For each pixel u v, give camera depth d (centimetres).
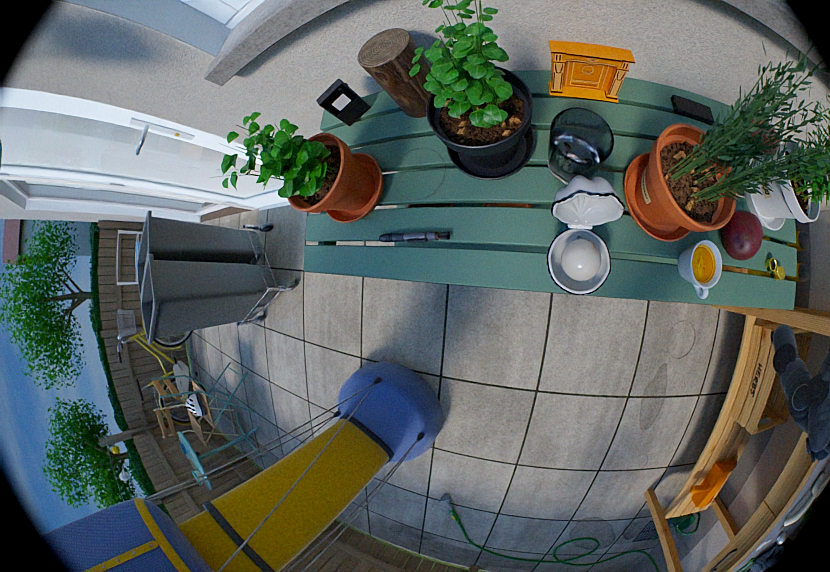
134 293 181.0
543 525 92.1
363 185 38.7
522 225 34.2
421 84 31.3
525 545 94.8
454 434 113.2
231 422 211.0
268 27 20.2
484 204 59.7
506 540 100.0
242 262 138.3
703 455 45.3
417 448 101.3
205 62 25.1
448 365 113.8
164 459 139.1
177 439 181.0
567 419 92.4
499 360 104.9
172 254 90.0
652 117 24.3
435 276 39.4
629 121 26.2
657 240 26.2
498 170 34.7
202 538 28.8
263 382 172.5
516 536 97.8
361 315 131.2
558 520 89.0
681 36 11.7
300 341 150.7
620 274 28.8
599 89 27.1
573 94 29.2
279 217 156.2
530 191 33.5
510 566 96.9
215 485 145.4
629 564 59.6
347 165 32.1
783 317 22.1
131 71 16.6
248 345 177.8
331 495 69.8
